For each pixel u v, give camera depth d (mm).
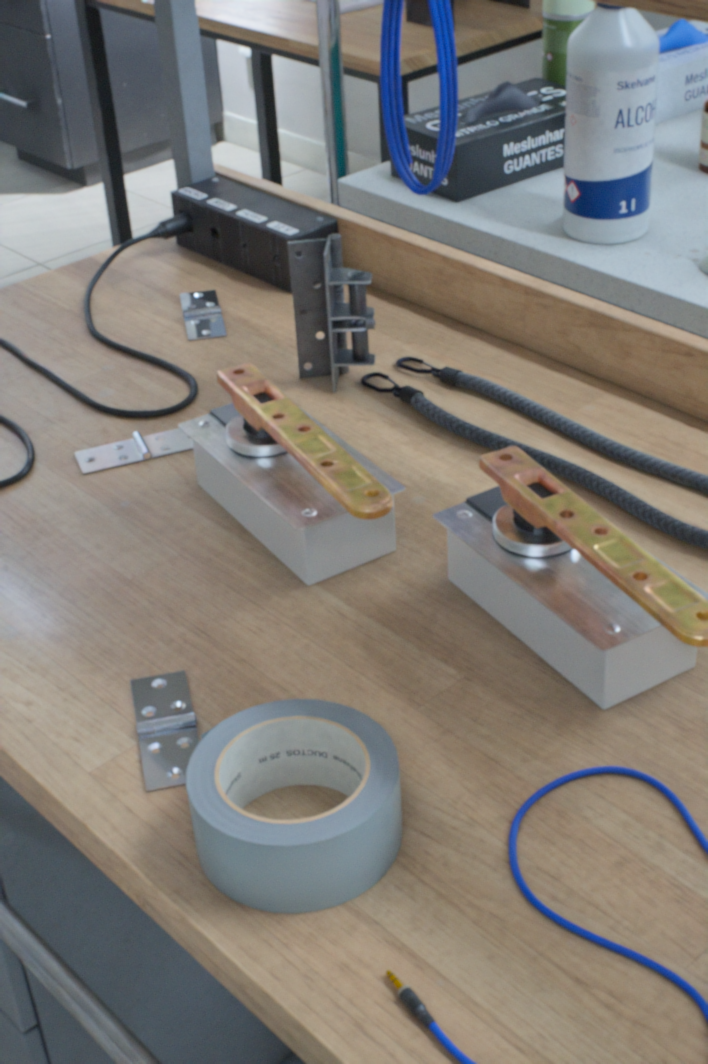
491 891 739
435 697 867
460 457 1097
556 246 1420
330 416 1160
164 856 771
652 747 822
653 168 1584
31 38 3943
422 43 2509
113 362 1260
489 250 1469
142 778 822
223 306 1344
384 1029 673
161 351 1273
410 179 1128
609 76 1325
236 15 2732
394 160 1120
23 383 1235
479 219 1488
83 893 1205
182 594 968
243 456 1015
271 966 707
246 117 4328
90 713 871
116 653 919
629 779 801
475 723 846
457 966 701
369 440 1125
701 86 1727
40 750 846
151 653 917
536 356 1228
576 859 754
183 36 1385
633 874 744
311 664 899
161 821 793
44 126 4085
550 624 870
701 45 1745
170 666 905
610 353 1167
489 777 808
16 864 1139
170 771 823
